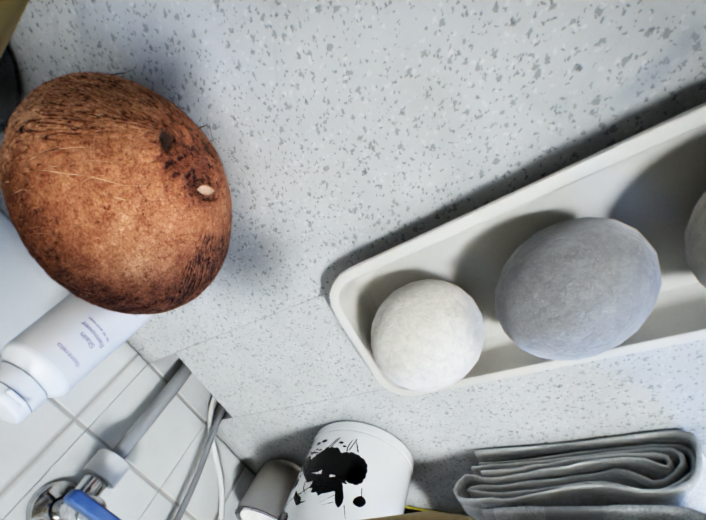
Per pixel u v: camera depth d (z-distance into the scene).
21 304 0.345
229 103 0.219
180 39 0.205
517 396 0.292
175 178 0.177
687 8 0.141
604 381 0.259
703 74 0.152
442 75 0.179
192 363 0.407
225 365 0.390
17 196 0.173
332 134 0.212
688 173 0.172
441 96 0.185
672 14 0.144
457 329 0.206
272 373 0.373
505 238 0.216
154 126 0.173
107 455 0.347
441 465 0.383
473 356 0.216
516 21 0.160
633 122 0.169
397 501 0.345
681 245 0.191
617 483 0.279
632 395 0.259
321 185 0.233
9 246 0.344
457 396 0.313
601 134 0.175
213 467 0.485
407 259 0.244
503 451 0.333
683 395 0.247
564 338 0.174
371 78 0.189
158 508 0.419
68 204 0.168
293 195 0.244
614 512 0.252
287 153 0.227
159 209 0.178
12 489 0.320
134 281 0.194
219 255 0.224
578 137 0.178
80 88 0.170
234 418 0.455
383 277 0.259
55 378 0.239
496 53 0.168
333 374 0.345
